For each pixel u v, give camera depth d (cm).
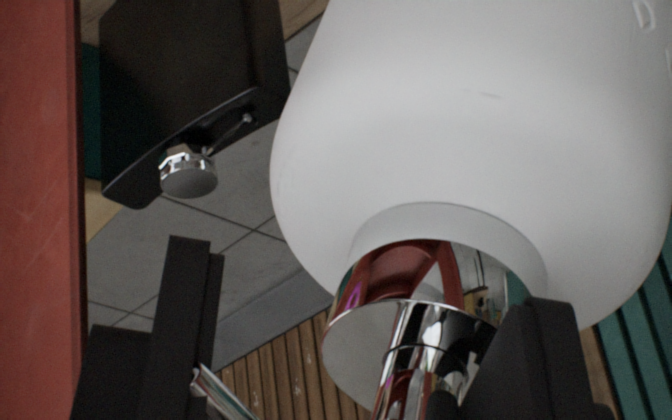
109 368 12.2
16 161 26.1
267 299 225.7
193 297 12.2
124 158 44.1
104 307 225.6
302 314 216.3
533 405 12.4
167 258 12.6
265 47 41.9
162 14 45.7
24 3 27.5
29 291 24.2
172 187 42.3
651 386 156.5
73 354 22.1
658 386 155.7
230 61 41.6
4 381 24.4
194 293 12.3
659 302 159.6
